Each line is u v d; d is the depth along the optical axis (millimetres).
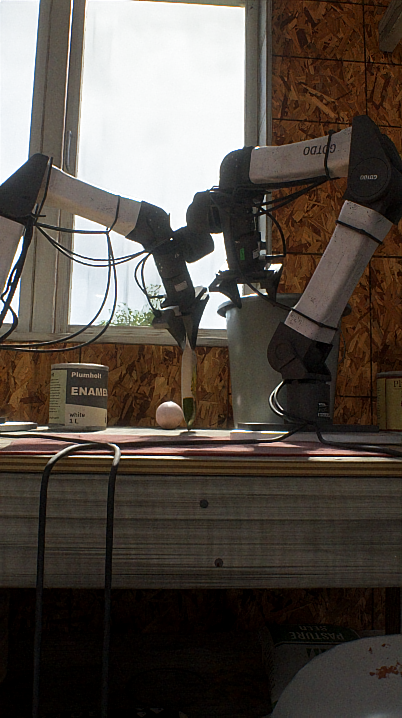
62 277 1604
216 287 930
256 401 1072
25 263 1601
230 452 471
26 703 1036
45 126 1647
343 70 1617
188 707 1040
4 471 417
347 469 434
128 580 416
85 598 1410
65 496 420
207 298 1120
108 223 995
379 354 1532
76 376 1006
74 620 1402
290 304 1054
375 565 430
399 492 437
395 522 435
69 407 1000
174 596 1426
